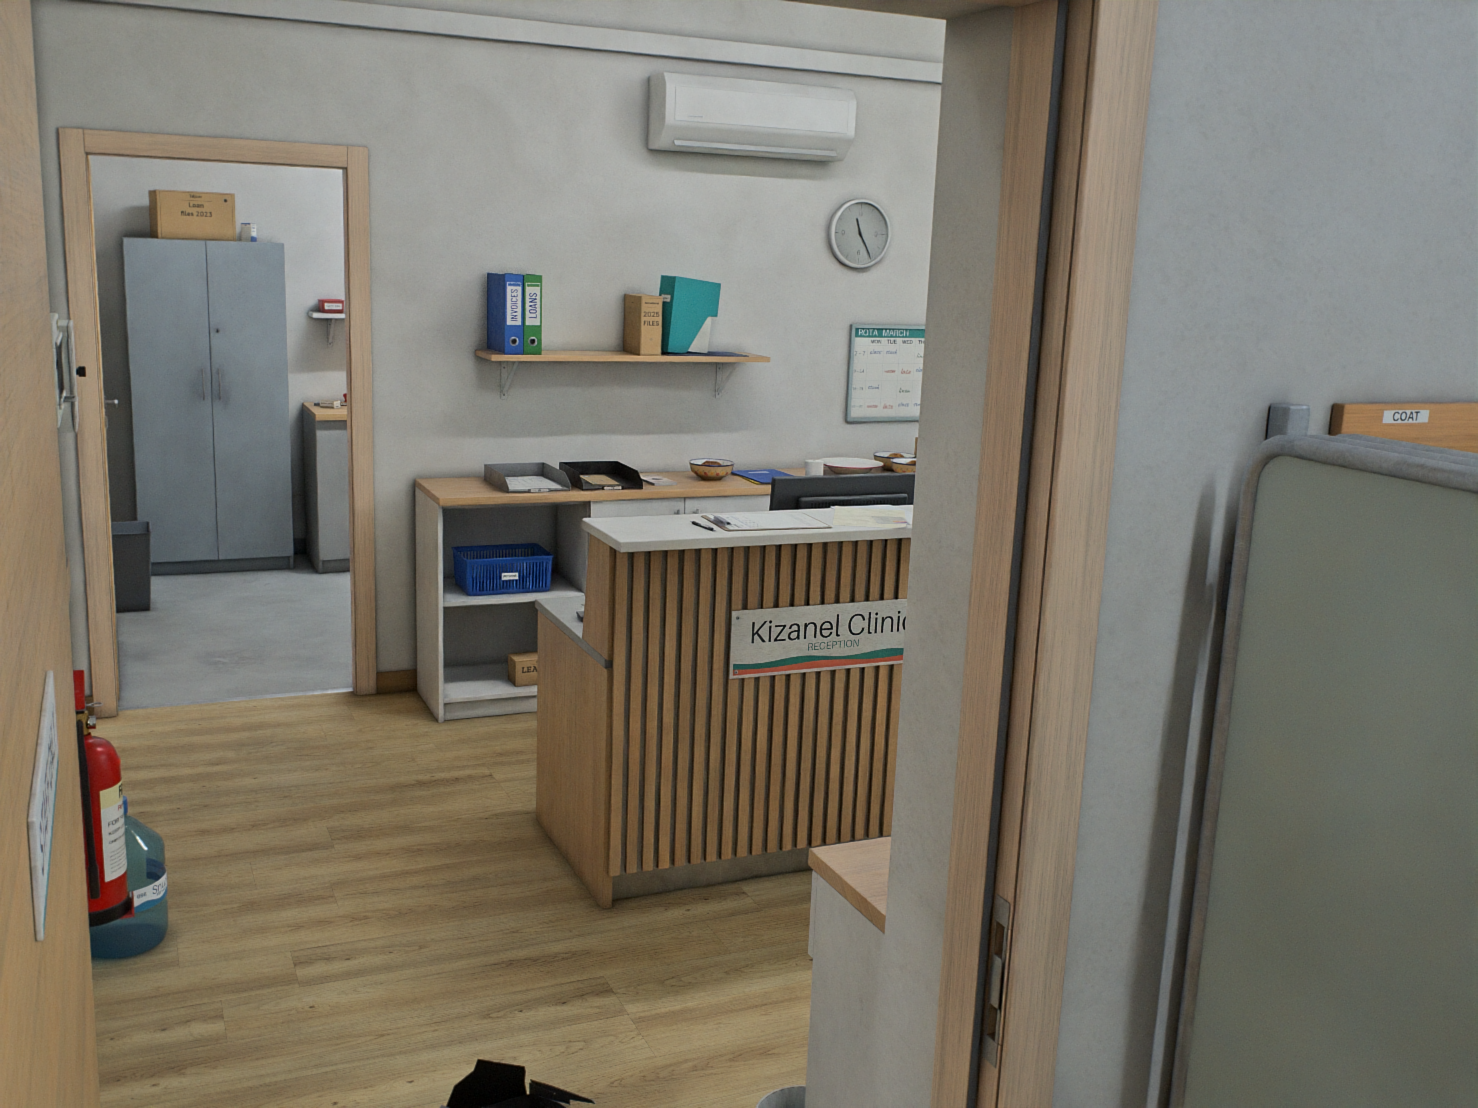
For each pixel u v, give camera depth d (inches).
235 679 234.61
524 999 138.81
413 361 221.61
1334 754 54.08
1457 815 49.07
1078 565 57.37
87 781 112.08
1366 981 53.15
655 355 226.64
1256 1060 58.76
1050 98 54.37
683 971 145.41
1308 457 54.32
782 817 165.01
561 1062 128.36
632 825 156.94
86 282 200.48
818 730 164.11
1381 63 58.77
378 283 216.99
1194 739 62.60
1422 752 50.31
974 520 61.10
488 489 217.73
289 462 307.46
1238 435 59.92
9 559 20.27
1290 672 55.98
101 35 195.20
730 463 237.81
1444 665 49.28
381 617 228.18
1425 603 49.89
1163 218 56.01
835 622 161.70
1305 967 55.98
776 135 229.80
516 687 223.71
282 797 186.24
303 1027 132.38
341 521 309.01
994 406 58.80
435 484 220.32
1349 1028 54.03
